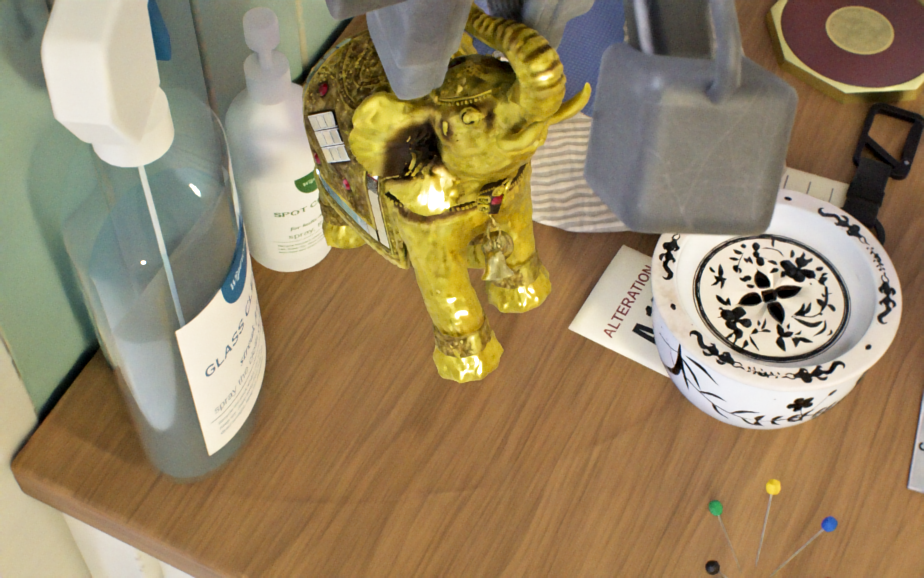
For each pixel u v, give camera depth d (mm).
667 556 637
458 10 320
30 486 664
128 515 645
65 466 658
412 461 662
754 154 208
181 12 668
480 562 634
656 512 649
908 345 702
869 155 772
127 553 716
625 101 210
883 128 783
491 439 669
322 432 670
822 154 772
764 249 656
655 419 677
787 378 603
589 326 706
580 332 704
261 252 713
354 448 666
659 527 645
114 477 655
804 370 606
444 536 641
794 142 777
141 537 645
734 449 668
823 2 828
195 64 700
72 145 626
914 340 704
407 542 639
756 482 658
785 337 628
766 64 810
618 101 212
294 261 714
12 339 642
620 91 212
